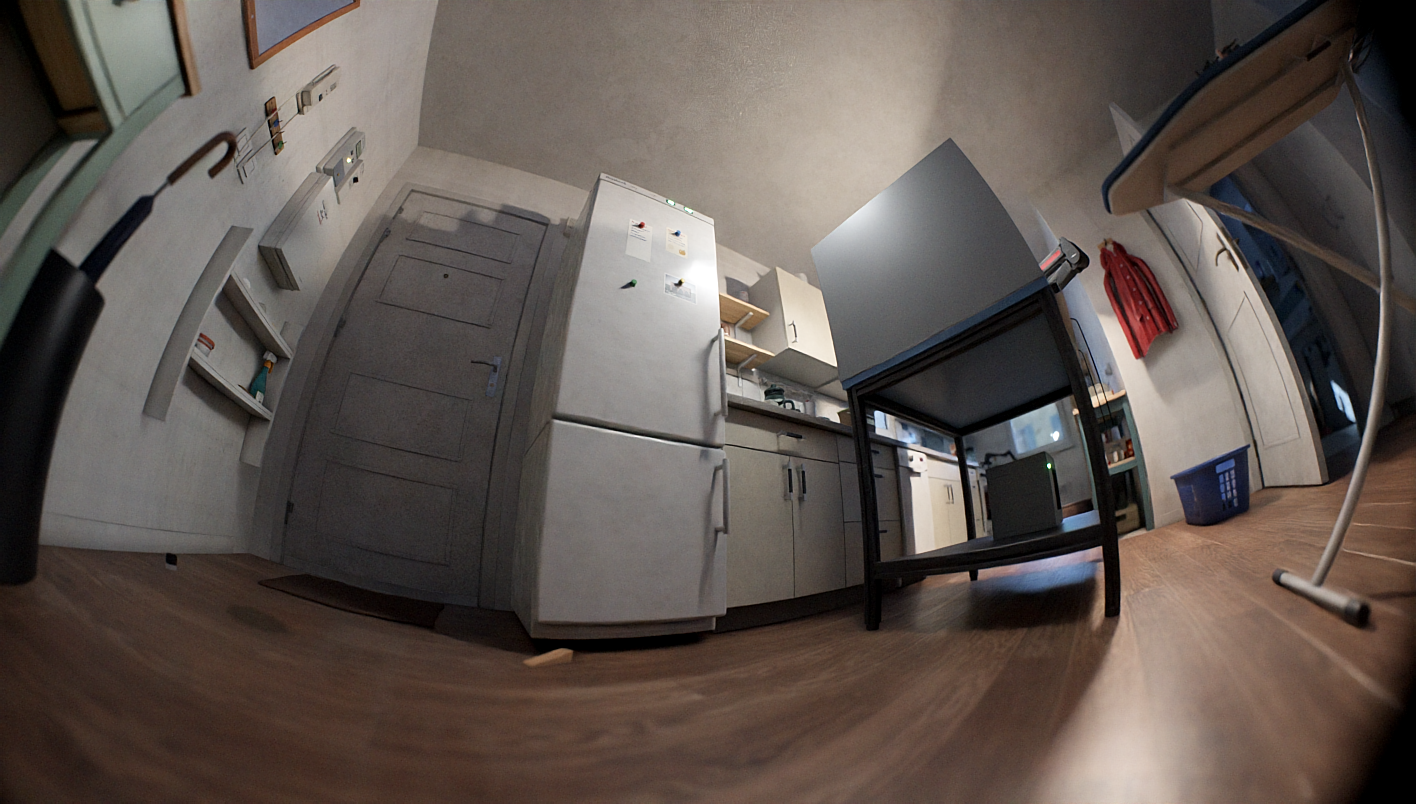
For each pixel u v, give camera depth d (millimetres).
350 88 791
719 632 1204
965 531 2367
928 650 655
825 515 1561
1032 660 380
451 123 1676
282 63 385
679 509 1129
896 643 782
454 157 1879
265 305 834
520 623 1134
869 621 1007
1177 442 741
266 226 698
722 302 2310
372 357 1360
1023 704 263
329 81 612
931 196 1029
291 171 712
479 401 1570
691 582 1063
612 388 1156
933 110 1450
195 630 197
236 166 436
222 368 640
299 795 91
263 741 122
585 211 1517
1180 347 744
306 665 332
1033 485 934
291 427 1070
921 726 330
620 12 1187
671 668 785
